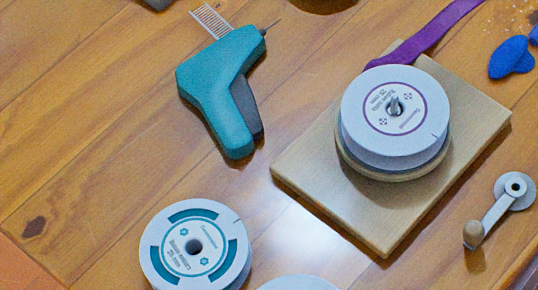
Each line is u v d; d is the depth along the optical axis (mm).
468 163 934
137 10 1054
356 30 1035
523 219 924
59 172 959
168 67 1017
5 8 1059
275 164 933
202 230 891
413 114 887
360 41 1028
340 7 1050
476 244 887
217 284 865
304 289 828
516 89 995
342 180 923
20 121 989
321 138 946
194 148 969
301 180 924
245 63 992
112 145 973
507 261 903
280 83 1004
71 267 910
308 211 933
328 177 925
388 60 967
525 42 1003
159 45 1031
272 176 952
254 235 922
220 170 957
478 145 938
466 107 959
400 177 895
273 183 948
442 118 884
